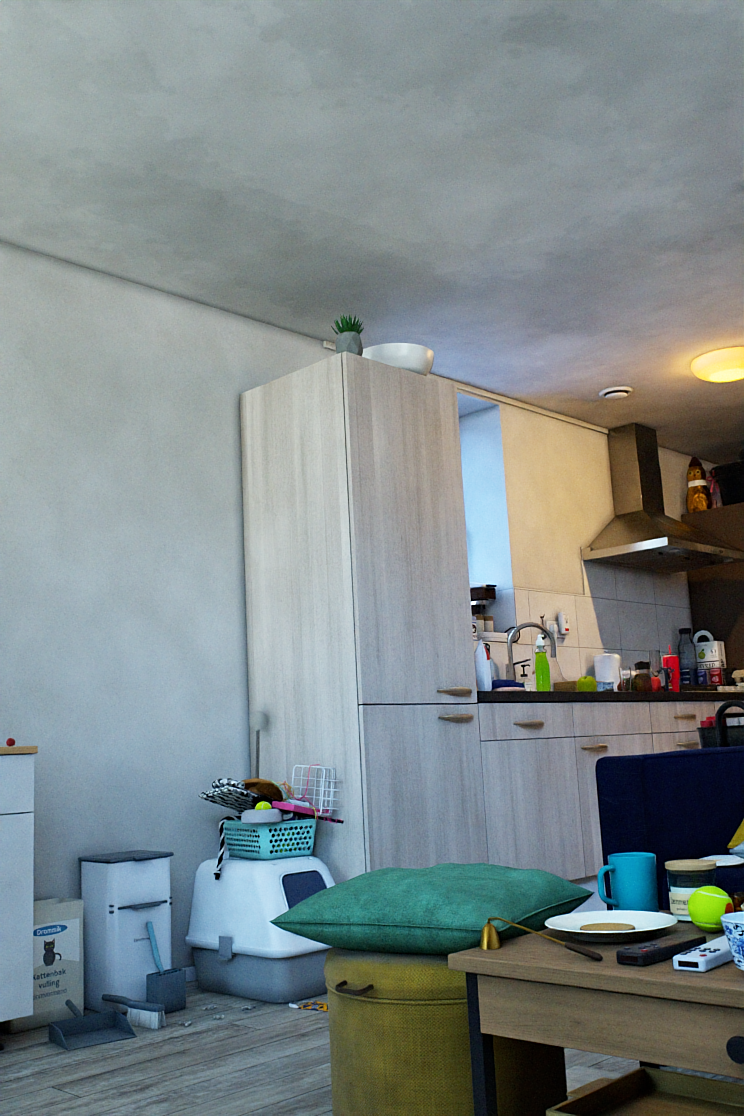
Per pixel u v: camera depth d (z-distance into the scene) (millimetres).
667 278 4131
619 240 3796
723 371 4970
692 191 3478
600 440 6054
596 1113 1651
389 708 3673
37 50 2632
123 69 2722
